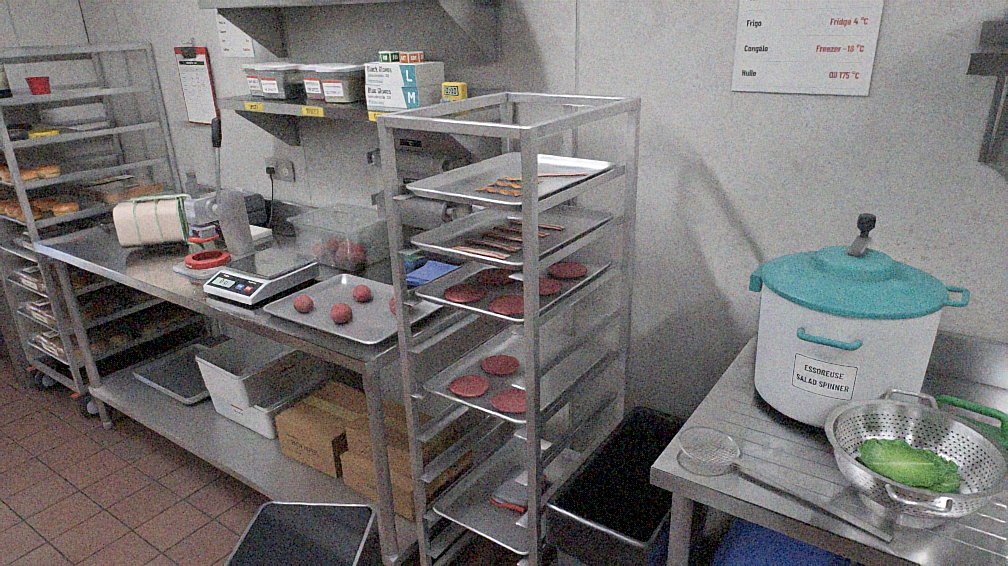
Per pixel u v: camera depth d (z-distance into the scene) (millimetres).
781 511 1149
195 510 2534
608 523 1881
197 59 2809
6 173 2826
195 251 2545
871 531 1094
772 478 1210
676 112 1738
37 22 3134
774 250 1707
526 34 1915
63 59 3250
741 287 1789
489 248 1598
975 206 1431
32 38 3130
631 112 1653
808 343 1296
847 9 1445
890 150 1488
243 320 1964
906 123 1454
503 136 1318
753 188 1687
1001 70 1082
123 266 2412
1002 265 1437
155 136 3252
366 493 2236
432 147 2246
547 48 1891
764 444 1323
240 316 1974
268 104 2236
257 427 2585
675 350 1967
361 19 2254
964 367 1520
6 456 2889
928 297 1247
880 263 1300
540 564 1694
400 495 2114
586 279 1690
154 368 3075
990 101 1359
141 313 3496
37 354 3408
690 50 1667
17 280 3169
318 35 2395
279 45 2498
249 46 2624
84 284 3038
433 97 1997
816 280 1311
